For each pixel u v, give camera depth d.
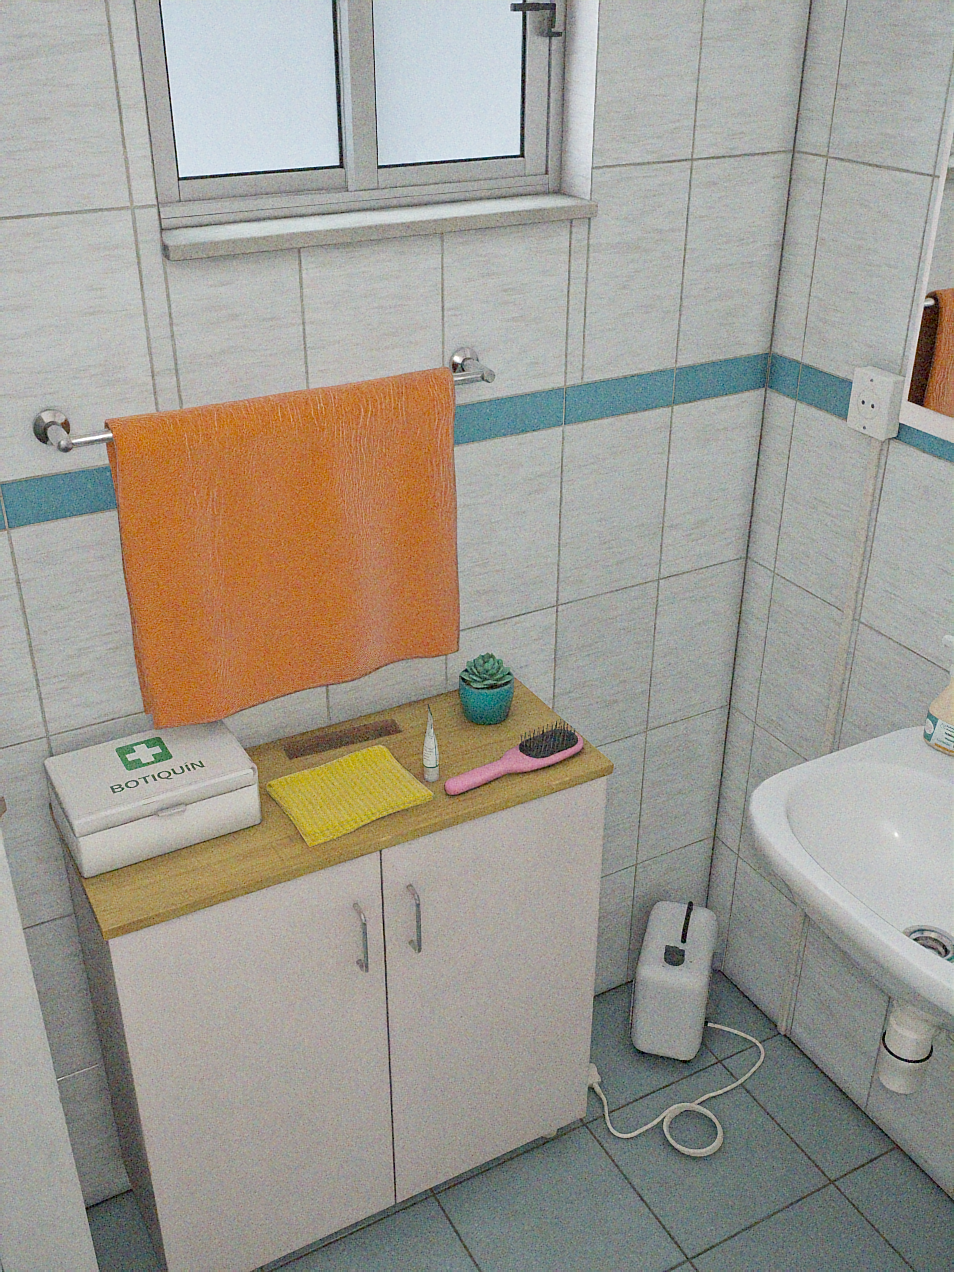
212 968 1.606
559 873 1.851
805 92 1.811
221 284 1.530
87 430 1.526
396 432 1.636
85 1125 1.995
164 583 1.565
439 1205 2.080
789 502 2.044
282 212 1.604
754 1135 2.201
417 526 1.712
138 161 1.424
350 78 1.579
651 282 1.834
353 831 1.658
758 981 2.444
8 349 1.443
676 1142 2.188
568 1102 2.108
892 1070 1.714
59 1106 1.524
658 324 1.872
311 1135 1.832
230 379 1.587
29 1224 1.584
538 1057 2.015
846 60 1.732
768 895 2.349
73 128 1.378
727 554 2.148
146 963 1.551
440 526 1.723
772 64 1.776
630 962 2.504
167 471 1.503
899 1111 2.156
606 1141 2.190
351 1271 1.974
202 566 1.579
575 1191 2.102
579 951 1.951
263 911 1.607
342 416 1.584
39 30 1.322
